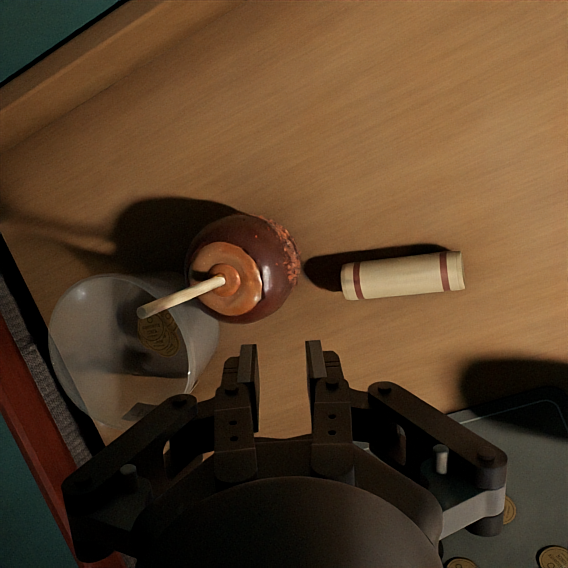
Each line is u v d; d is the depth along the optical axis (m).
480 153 0.406
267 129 0.447
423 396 0.457
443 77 0.403
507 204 0.408
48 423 0.586
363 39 0.413
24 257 0.542
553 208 0.400
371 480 0.172
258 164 0.456
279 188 0.455
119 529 0.169
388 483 0.171
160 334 0.488
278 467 0.180
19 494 0.539
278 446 0.190
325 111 0.431
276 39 0.431
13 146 0.516
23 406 0.568
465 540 0.470
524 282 0.416
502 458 0.177
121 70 0.453
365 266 0.427
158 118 0.472
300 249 0.461
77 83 0.440
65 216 0.519
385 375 0.463
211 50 0.447
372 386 0.220
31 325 0.620
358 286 0.426
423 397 0.457
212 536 0.122
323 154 0.439
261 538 0.117
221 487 0.163
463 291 0.430
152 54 0.449
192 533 0.126
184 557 0.121
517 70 0.389
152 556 0.132
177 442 0.216
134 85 0.472
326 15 0.417
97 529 0.174
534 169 0.399
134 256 0.507
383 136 0.423
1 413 0.552
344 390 0.219
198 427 0.216
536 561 0.456
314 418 0.193
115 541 0.172
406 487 0.169
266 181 0.457
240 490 0.132
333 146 0.435
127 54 0.428
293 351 0.482
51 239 0.528
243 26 0.436
